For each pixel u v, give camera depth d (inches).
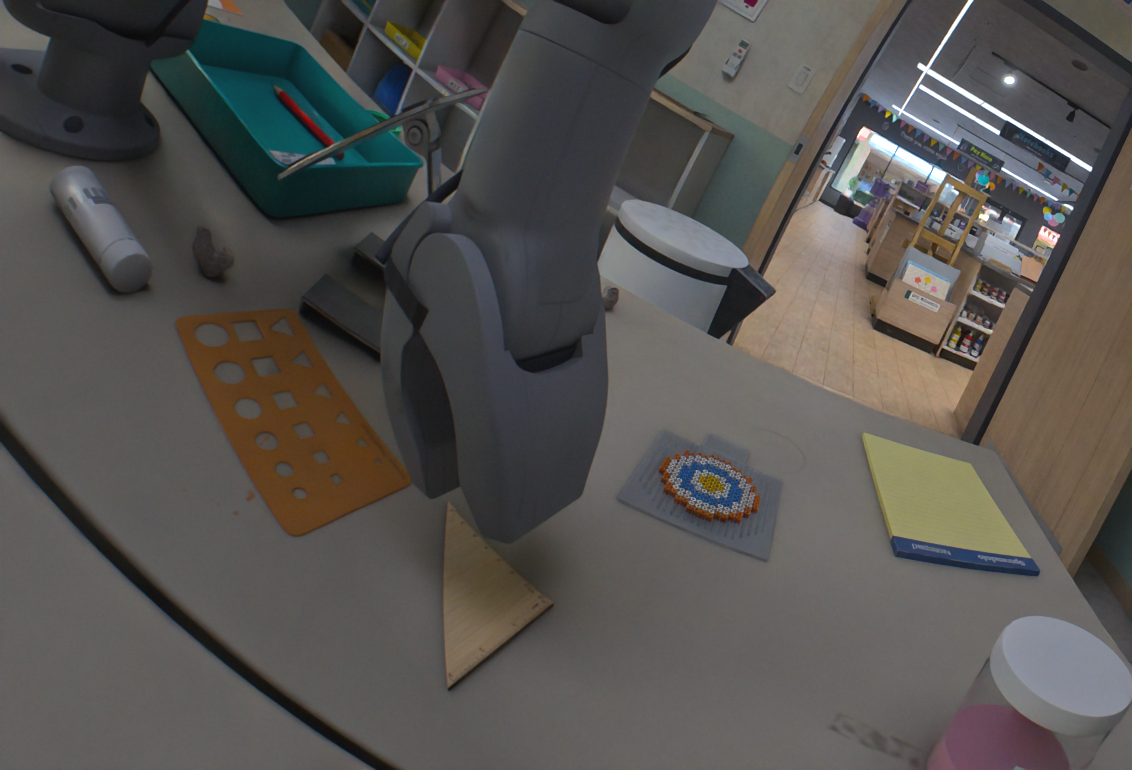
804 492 14.69
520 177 4.98
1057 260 97.60
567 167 5.56
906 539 14.76
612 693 4.41
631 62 6.25
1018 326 97.81
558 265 5.59
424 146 7.46
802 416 19.86
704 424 14.84
